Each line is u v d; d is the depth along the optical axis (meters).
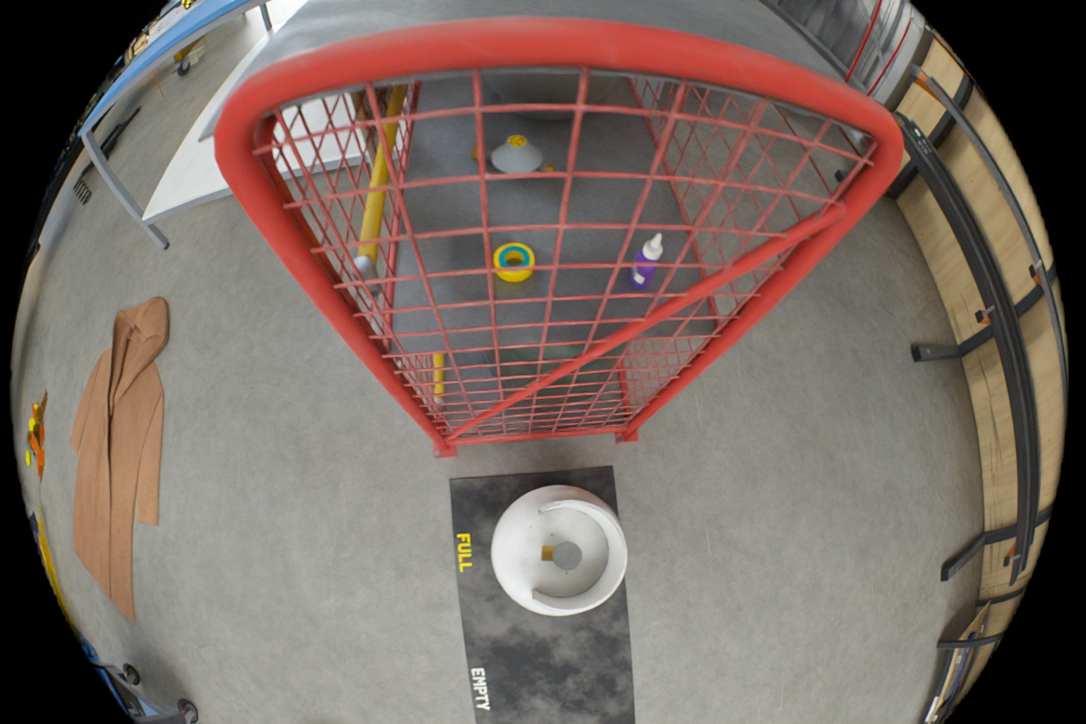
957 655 0.683
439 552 0.966
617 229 0.611
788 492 1.051
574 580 0.720
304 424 1.042
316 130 1.107
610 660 0.892
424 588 0.934
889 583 0.955
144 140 1.512
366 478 1.010
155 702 0.628
